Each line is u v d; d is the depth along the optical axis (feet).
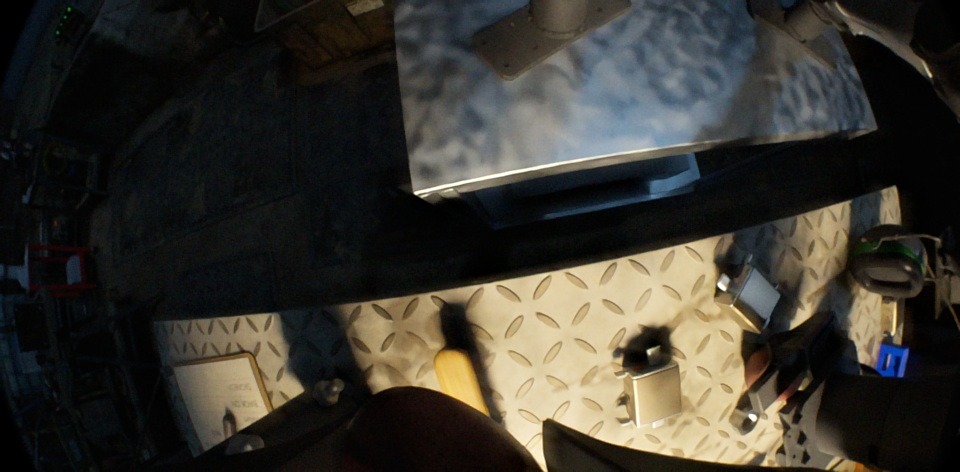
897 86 2.867
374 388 0.861
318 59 3.800
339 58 3.949
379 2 3.040
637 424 0.695
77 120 3.001
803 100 0.867
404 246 3.731
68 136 3.102
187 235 4.164
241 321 0.920
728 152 3.414
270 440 0.489
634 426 0.785
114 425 4.114
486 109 0.984
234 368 0.898
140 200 4.417
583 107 0.956
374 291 3.750
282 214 3.944
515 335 0.834
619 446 0.178
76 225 4.569
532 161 0.962
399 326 0.864
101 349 2.708
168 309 4.163
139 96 3.937
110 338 3.040
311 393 0.710
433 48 1.016
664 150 0.962
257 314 0.914
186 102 4.394
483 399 0.739
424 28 1.025
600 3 0.937
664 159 2.695
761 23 0.899
